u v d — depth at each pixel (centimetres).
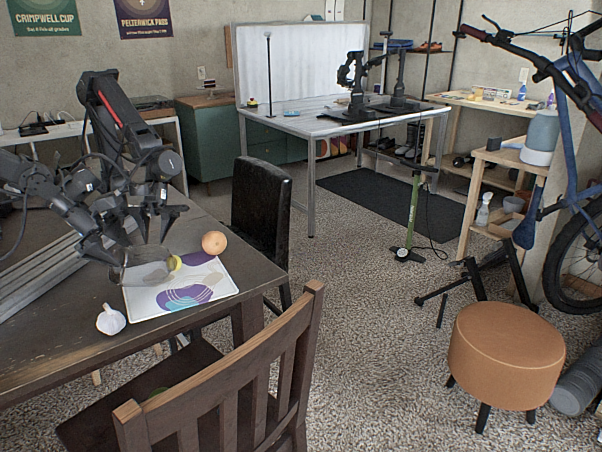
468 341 155.8
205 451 94.3
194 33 367.4
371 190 397.8
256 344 65.9
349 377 192.6
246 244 121.3
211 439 97.1
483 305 172.9
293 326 73.9
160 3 342.6
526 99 358.9
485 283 259.1
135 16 335.5
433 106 352.4
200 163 367.7
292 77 377.4
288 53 367.6
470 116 406.5
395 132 490.7
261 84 363.8
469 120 408.5
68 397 183.4
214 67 389.1
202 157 366.3
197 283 103.2
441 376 192.6
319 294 78.5
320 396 183.1
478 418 164.4
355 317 231.0
